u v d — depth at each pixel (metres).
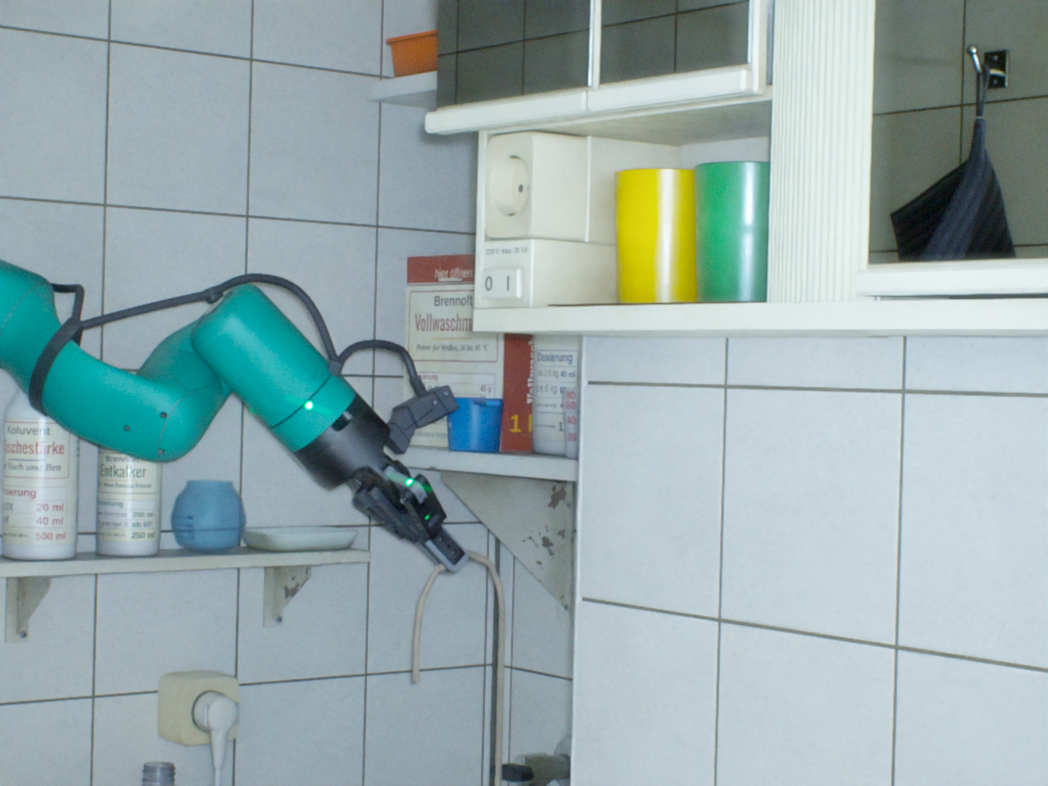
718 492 1.371
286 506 2.077
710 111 1.215
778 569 1.326
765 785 1.332
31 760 1.915
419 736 2.184
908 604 1.241
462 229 2.203
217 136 2.020
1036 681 1.168
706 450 1.379
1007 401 1.187
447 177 2.190
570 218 1.337
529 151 1.322
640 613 1.428
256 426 2.054
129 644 1.974
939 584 1.223
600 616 1.461
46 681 1.922
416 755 2.182
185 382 1.718
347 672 2.127
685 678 1.392
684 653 1.393
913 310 1.048
